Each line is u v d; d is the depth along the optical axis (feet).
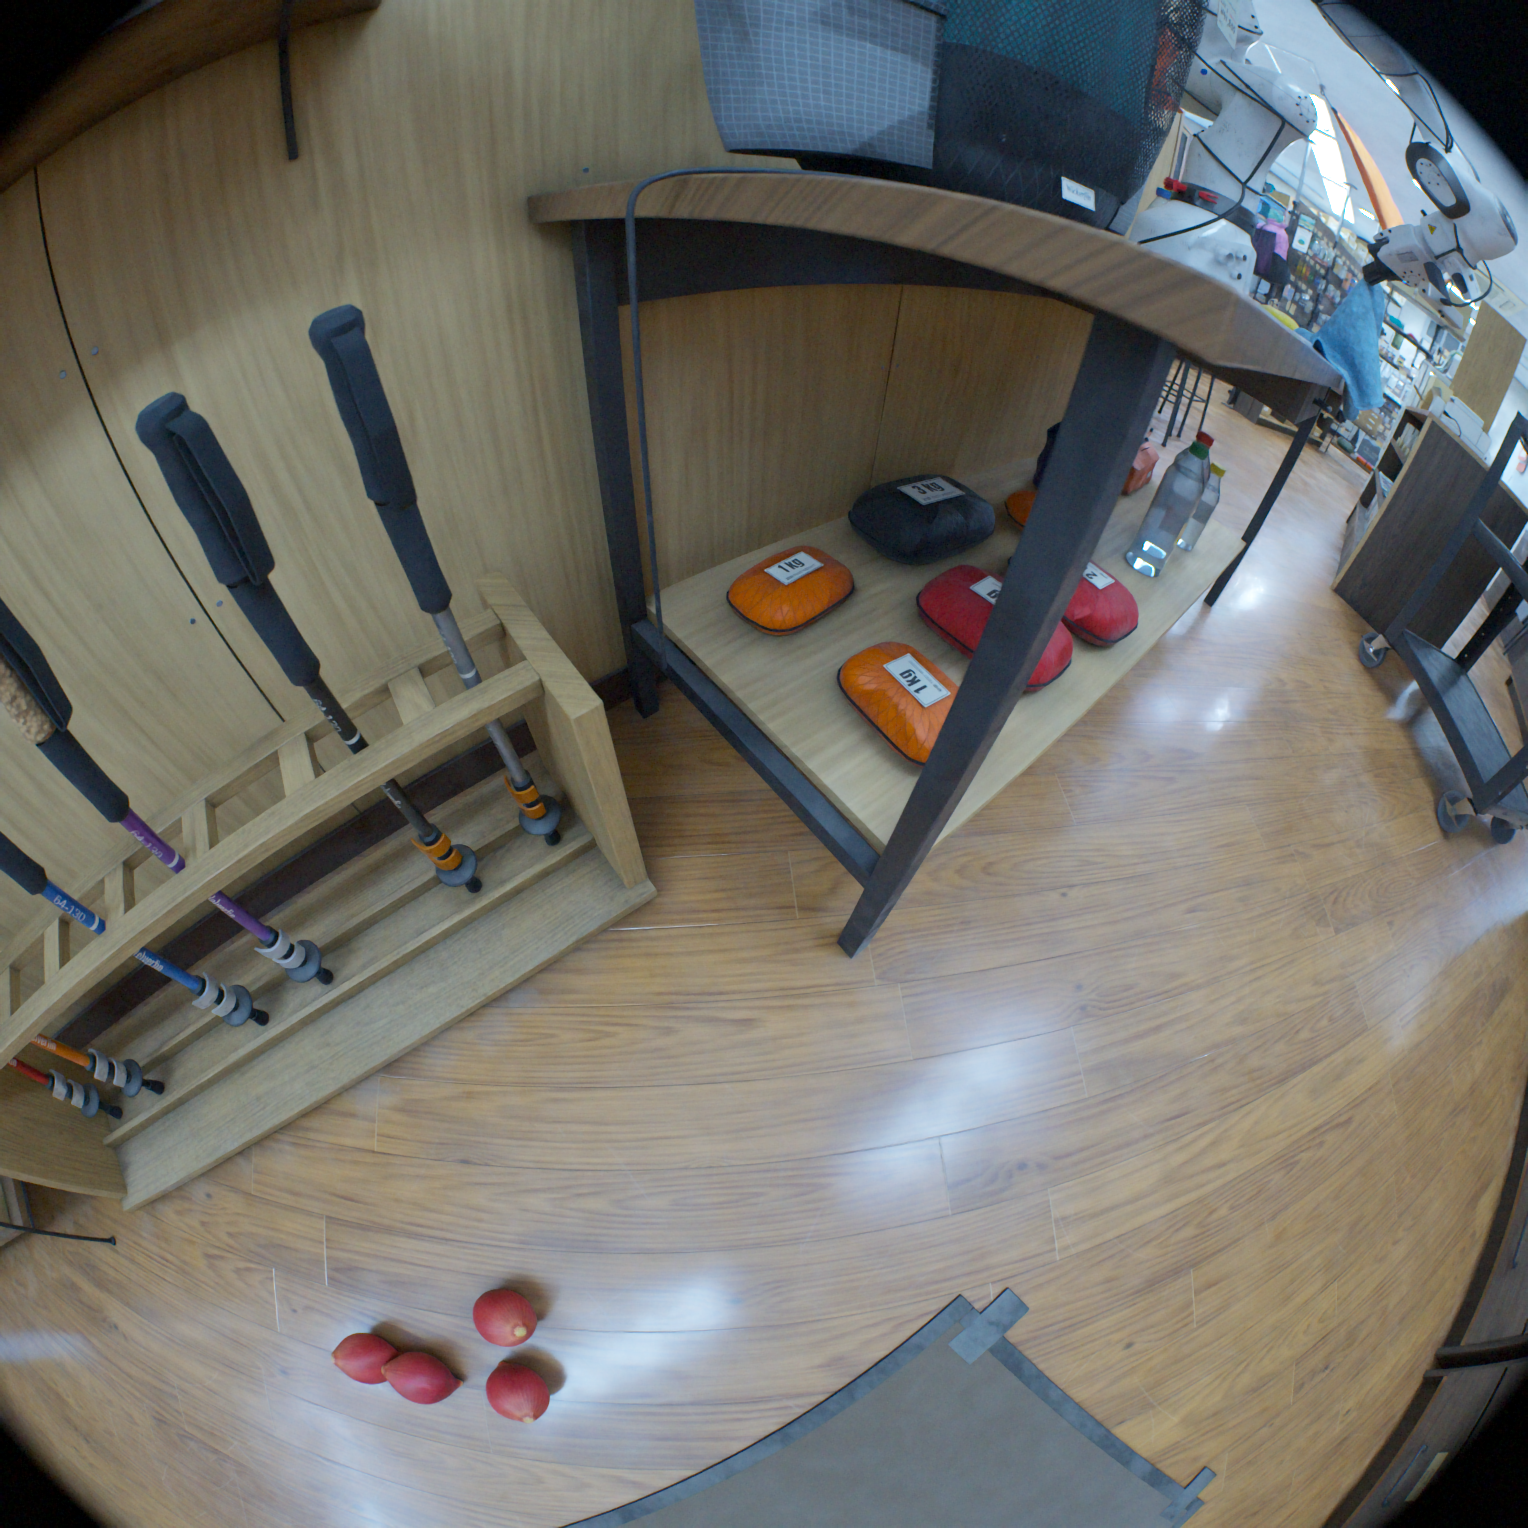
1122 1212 1.719
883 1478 1.116
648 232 1.321
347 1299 1.419
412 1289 1.509
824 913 2.511
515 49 0.673
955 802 1.425
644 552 2.545
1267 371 0.527
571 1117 1.993
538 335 1.535
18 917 1.193
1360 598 4.408
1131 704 3.295
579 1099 2.036
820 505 3.030
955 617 2.283
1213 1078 2.006
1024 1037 2.191
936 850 2.693
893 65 0.543
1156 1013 2.213
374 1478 0.882
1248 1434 0.810
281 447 1.249
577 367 1.710
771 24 0.472
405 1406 1.175
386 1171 1.778
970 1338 1.475
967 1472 1.090
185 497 0.658
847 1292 1.633
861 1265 1.694
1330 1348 0.949
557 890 2.360
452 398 1.522
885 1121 2.017
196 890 1.149
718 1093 2.077
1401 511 3.398
